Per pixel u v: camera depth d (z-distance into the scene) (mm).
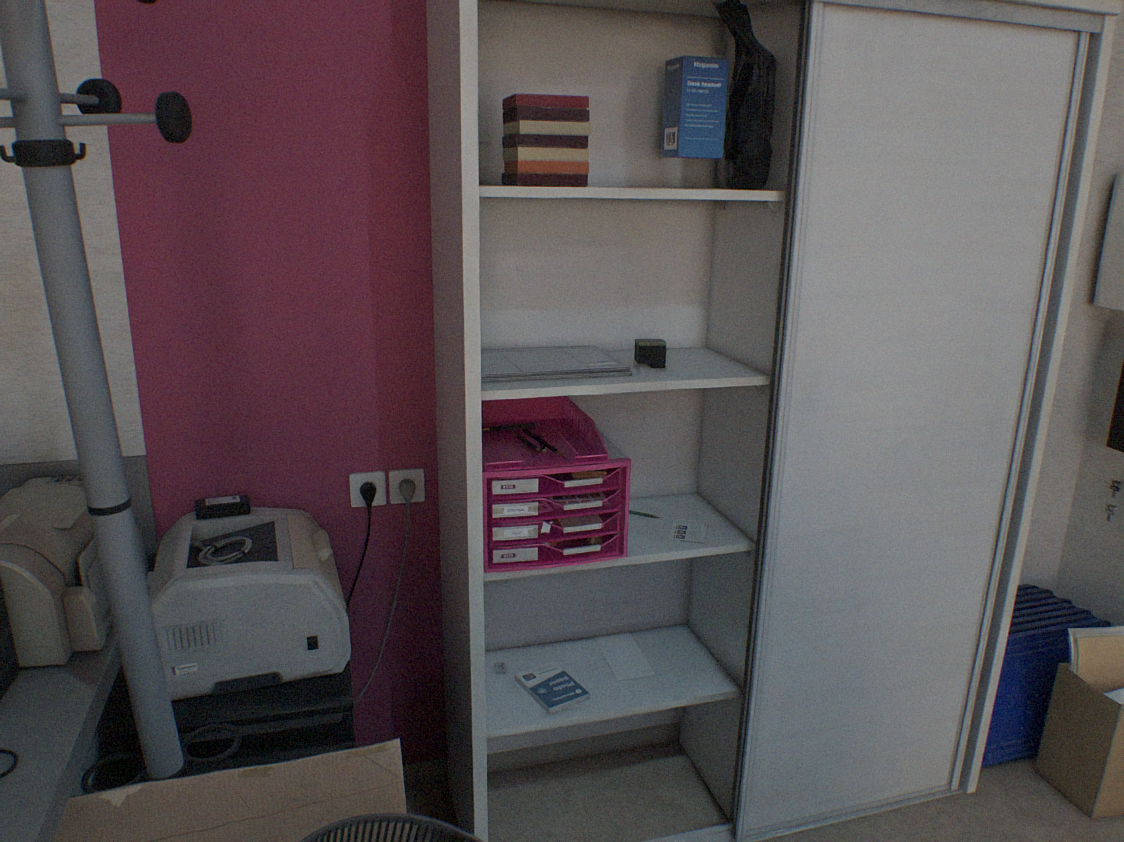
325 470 1911
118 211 1647
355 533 1973
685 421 2119
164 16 1574
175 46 1594
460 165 1399
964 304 1778
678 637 2221
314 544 1734
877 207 1654
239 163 1684
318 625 1594
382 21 1684
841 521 1847
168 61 1598
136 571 1201
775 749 1984
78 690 1356
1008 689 2316
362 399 1889
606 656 2126
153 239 1679
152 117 1007
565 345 1974
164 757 1296
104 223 1652
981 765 2281
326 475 1915
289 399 1844
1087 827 2070
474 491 1559
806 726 1991
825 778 2060
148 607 1231
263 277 1759
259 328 1785
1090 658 2162
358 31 1677
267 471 1875
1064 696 2166
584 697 1936
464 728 1817
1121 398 2320
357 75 1700
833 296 1683
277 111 1677
